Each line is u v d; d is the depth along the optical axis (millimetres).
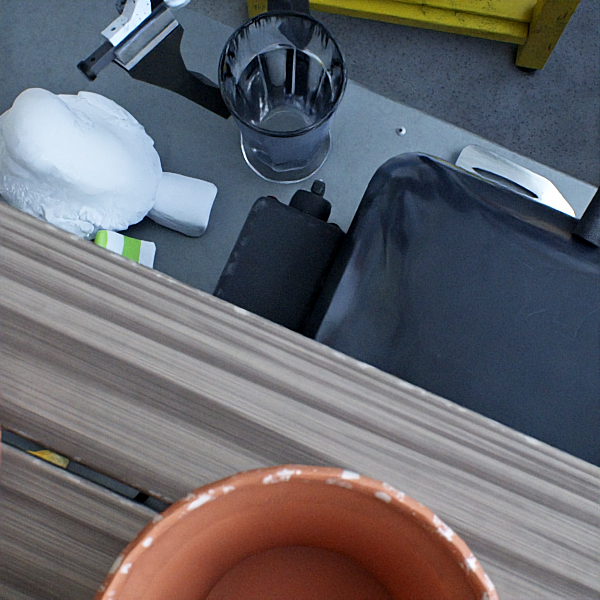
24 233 575
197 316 572
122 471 565
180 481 565
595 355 905
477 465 565
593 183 1998
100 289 573
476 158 1118
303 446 566
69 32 1139
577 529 562
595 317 911
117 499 564
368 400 568
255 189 1125
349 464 565
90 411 568
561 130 2006
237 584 554
